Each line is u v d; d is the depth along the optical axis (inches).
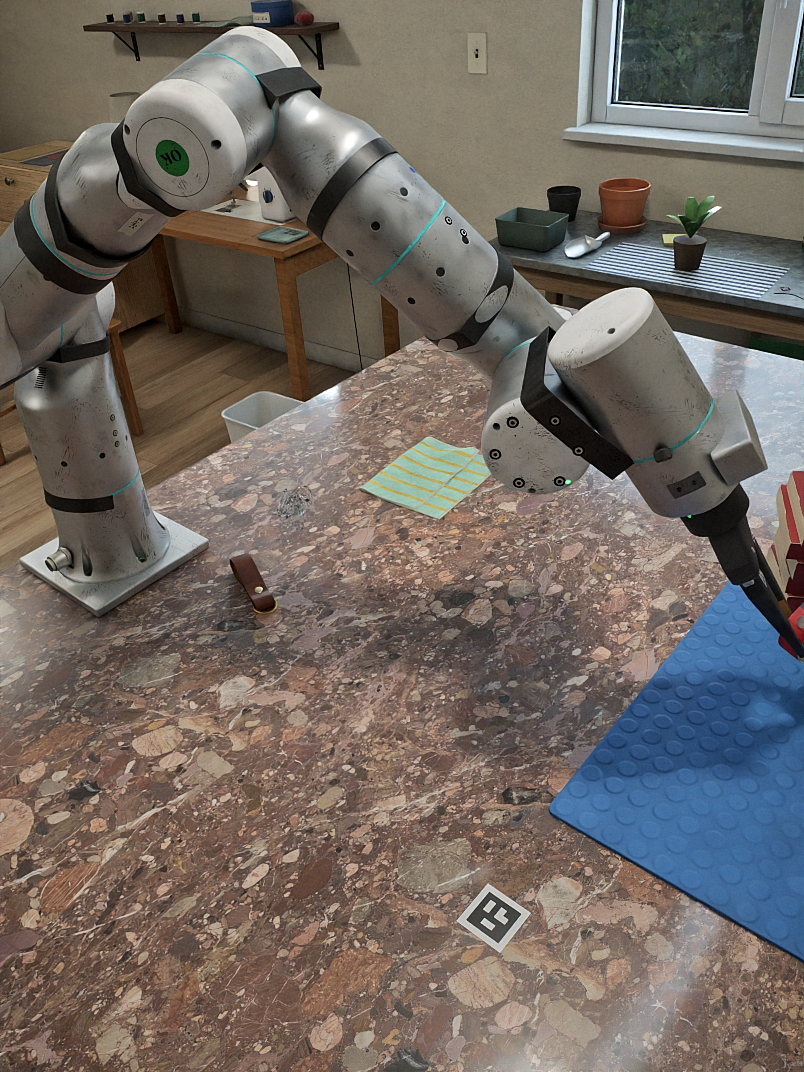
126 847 34.14
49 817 35.50
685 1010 27.91
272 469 56.65
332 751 37.46
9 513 117.98
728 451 29.43
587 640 42.05
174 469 124.74
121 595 46.21
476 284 31.89
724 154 94.21
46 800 36.21
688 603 43.76
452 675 40.70
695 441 29.58
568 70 101.39
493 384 33.11
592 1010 28.10
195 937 30.94
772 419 58.06
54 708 40.47
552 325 33.77
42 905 32.29
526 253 95.75
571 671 40.44
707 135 97.22
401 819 34.46
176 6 131.91
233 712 39.62
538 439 30.38
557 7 98.61
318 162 30.16
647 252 93.64
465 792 35.33
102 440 43.70
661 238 97.26
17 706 40.71
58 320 36.65
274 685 40.85
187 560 49.07
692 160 98.01
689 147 96.00
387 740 37.77
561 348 29.26
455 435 58.80
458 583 46.12
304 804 35.32
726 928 30.03
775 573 44.07
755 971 28.77
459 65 109.22
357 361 145.36
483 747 37.14
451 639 42.68
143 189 28.91
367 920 31.10
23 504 119.61
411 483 54.11
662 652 41.08
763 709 37.67
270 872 32.89
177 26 125.85
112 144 28.85
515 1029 27.77
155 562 48.17
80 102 156.06
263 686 40.84
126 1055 27.79
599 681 39.83
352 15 114.76
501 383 32.02
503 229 96.91
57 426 42.35
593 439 30.04
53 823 35.25
